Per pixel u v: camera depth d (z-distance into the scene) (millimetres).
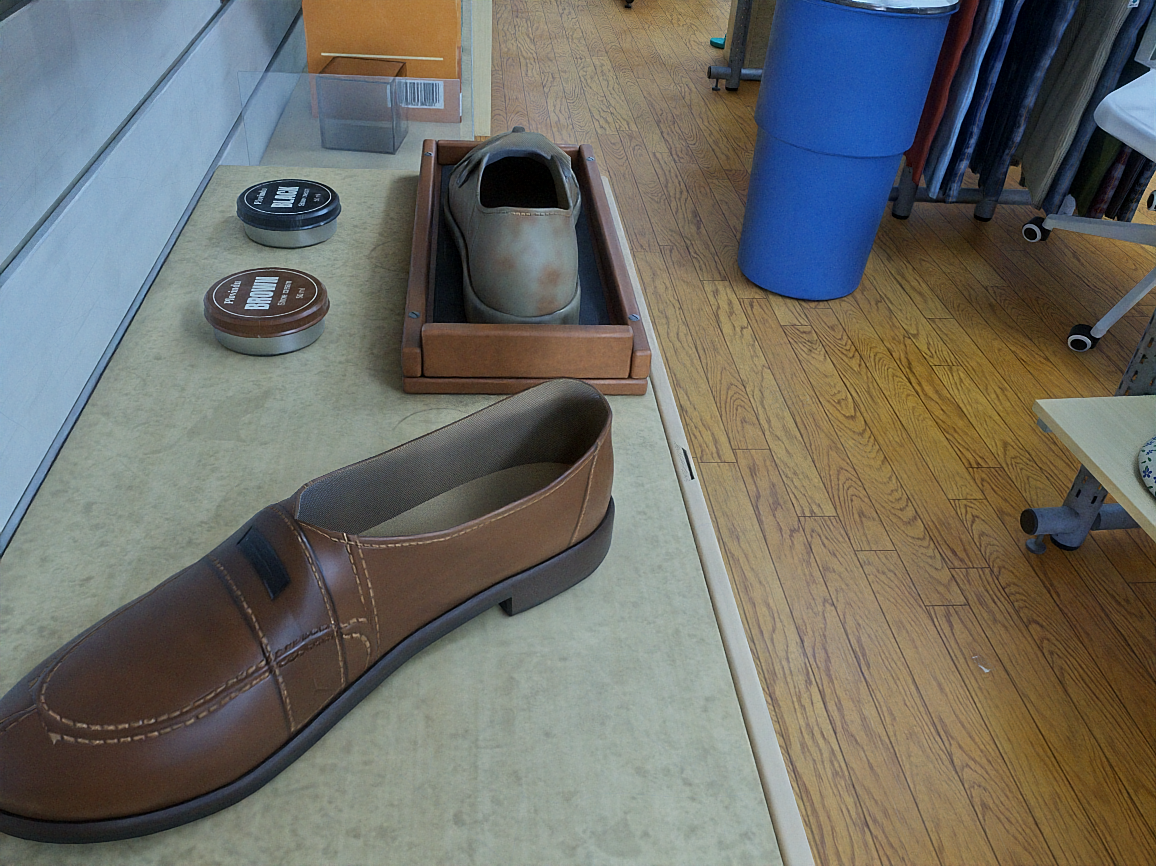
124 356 586
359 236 739
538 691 404
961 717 1410
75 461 504
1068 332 2387
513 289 562
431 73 1100
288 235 707
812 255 2340
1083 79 2268
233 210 762
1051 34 2190
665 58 4147
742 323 2315
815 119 2146
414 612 394
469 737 383
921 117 2421
